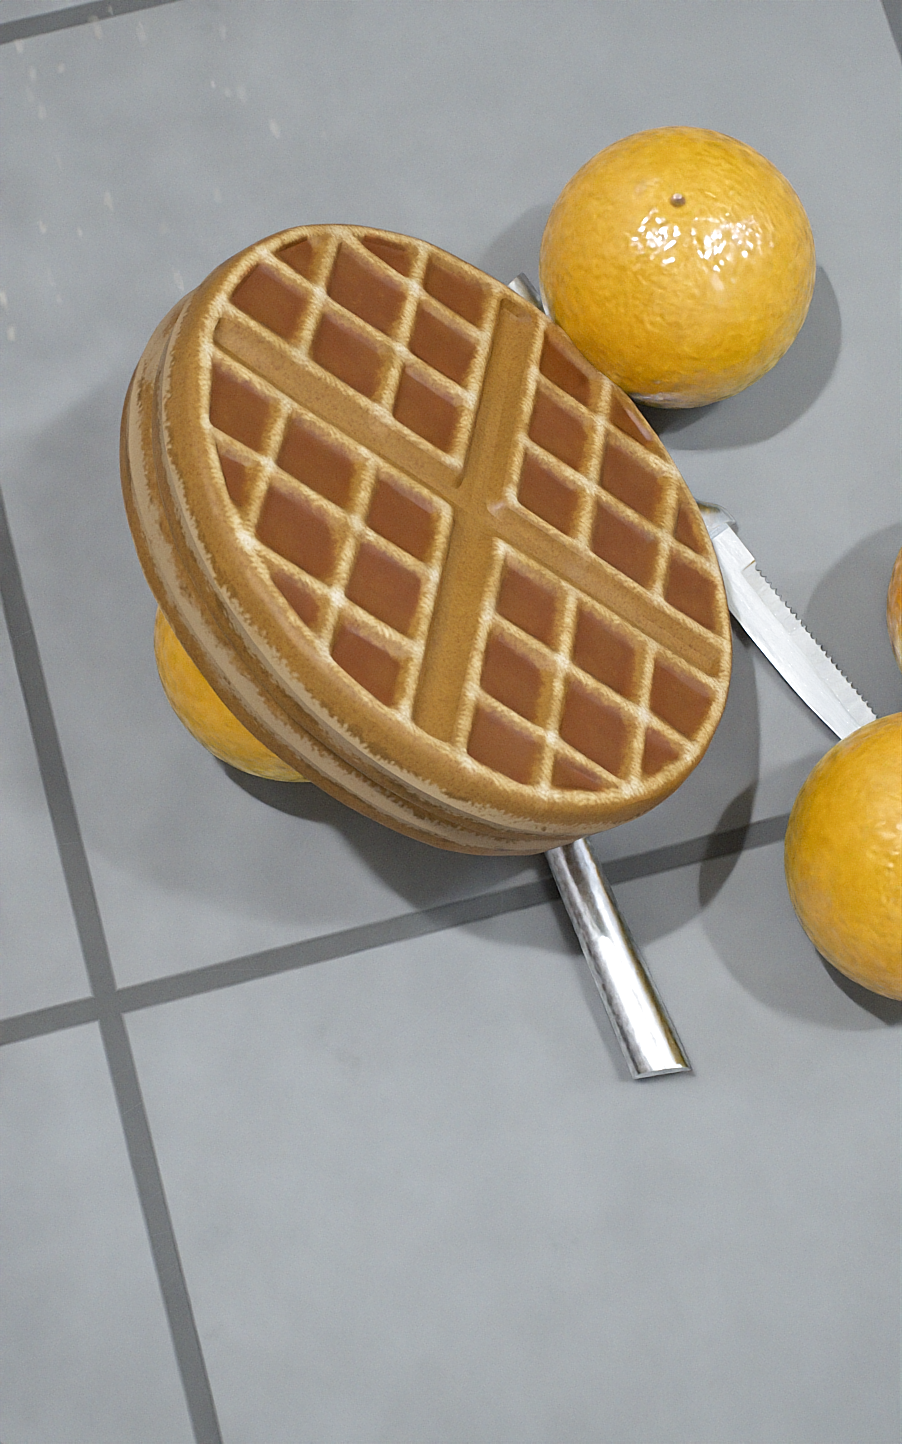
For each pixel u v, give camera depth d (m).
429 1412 0.701
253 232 0.791
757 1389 0.701
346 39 0.807
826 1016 0.726
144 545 0.638
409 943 0.734
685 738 0.678
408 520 0.655
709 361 0.721
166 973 0.733
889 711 0.748
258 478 0.625
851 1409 0.699
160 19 0.810
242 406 0.637
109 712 0.753
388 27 0.808
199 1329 0.708
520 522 0.683
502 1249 0.711
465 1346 0.705
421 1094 0.723
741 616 0.751
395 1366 0.704
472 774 0.622
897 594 0.709
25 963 0.735
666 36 0.805
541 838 0.648
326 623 0.615
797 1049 0.724
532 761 0.638
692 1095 0.721
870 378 0.775
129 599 0.762
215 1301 0.709
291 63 0.805
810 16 0.806
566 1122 0.720
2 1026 0.730
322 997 0.730
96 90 0.804
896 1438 0.697
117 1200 0.717
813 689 0.745
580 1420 0.699
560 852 0.729
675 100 0.799
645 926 0.734
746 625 0.750
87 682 0.755
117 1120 0.723
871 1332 0.704
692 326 0.713
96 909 0.738
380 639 0.626
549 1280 0.709
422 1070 0.725
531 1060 0.725
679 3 0.808
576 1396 0.701
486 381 0.708
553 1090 0.722
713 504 0.757
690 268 0.707
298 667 0.609
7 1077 0.726
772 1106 0.720
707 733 0.685
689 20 0.806
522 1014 0.728
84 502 0.770
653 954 0.732
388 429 0.667
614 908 0.725
